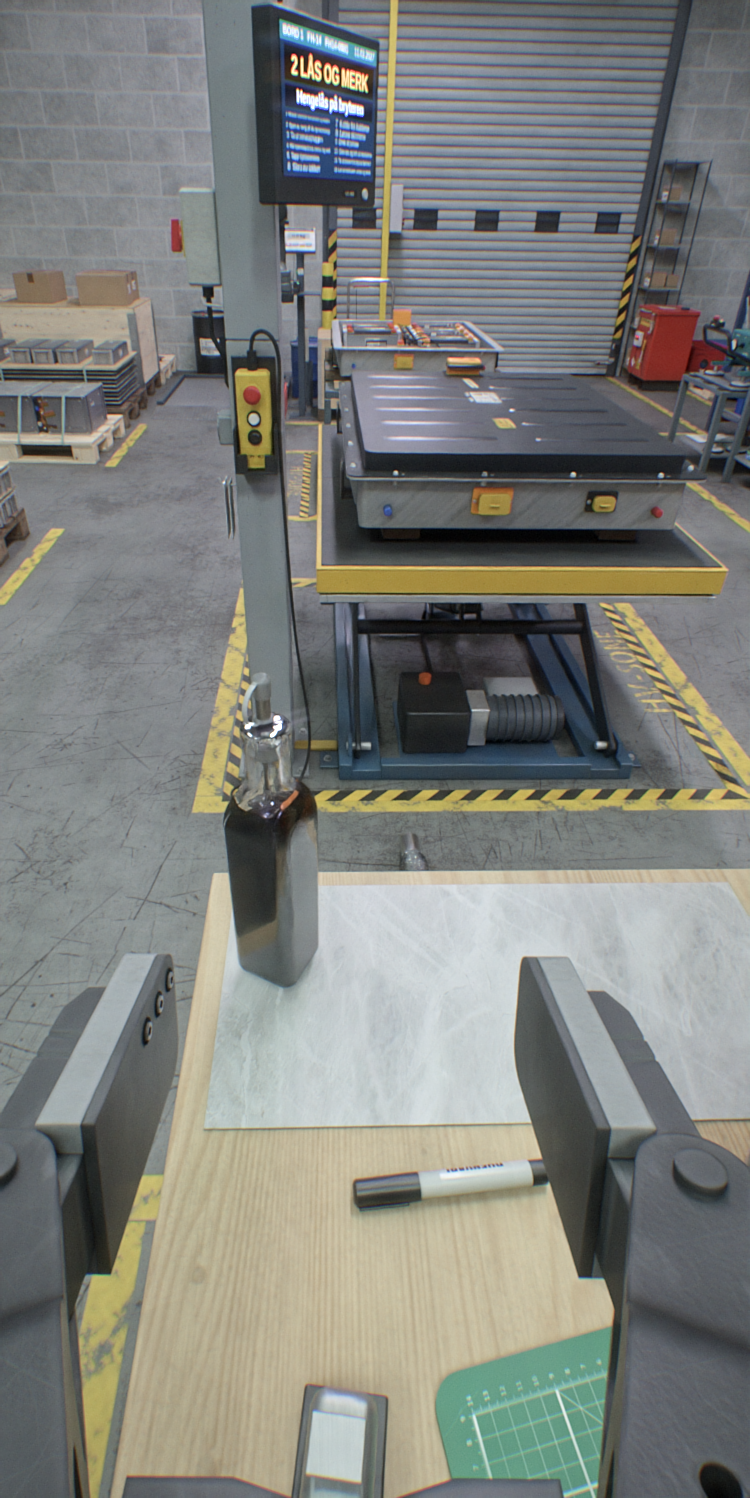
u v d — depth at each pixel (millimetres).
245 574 1966
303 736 2475
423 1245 480
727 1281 64
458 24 6400
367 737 2428
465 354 3893
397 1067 577
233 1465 395
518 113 6762
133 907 1878
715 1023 613
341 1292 458
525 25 6414
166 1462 395
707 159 7037
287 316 7703
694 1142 79
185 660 2899
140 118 6754
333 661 2911
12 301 6433
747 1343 59
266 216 1516
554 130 6831
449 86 6634
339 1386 422
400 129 6798
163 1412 411
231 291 1591
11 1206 71
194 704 2645
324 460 2615
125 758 2381
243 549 1926
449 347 4185
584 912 708
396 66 6547
